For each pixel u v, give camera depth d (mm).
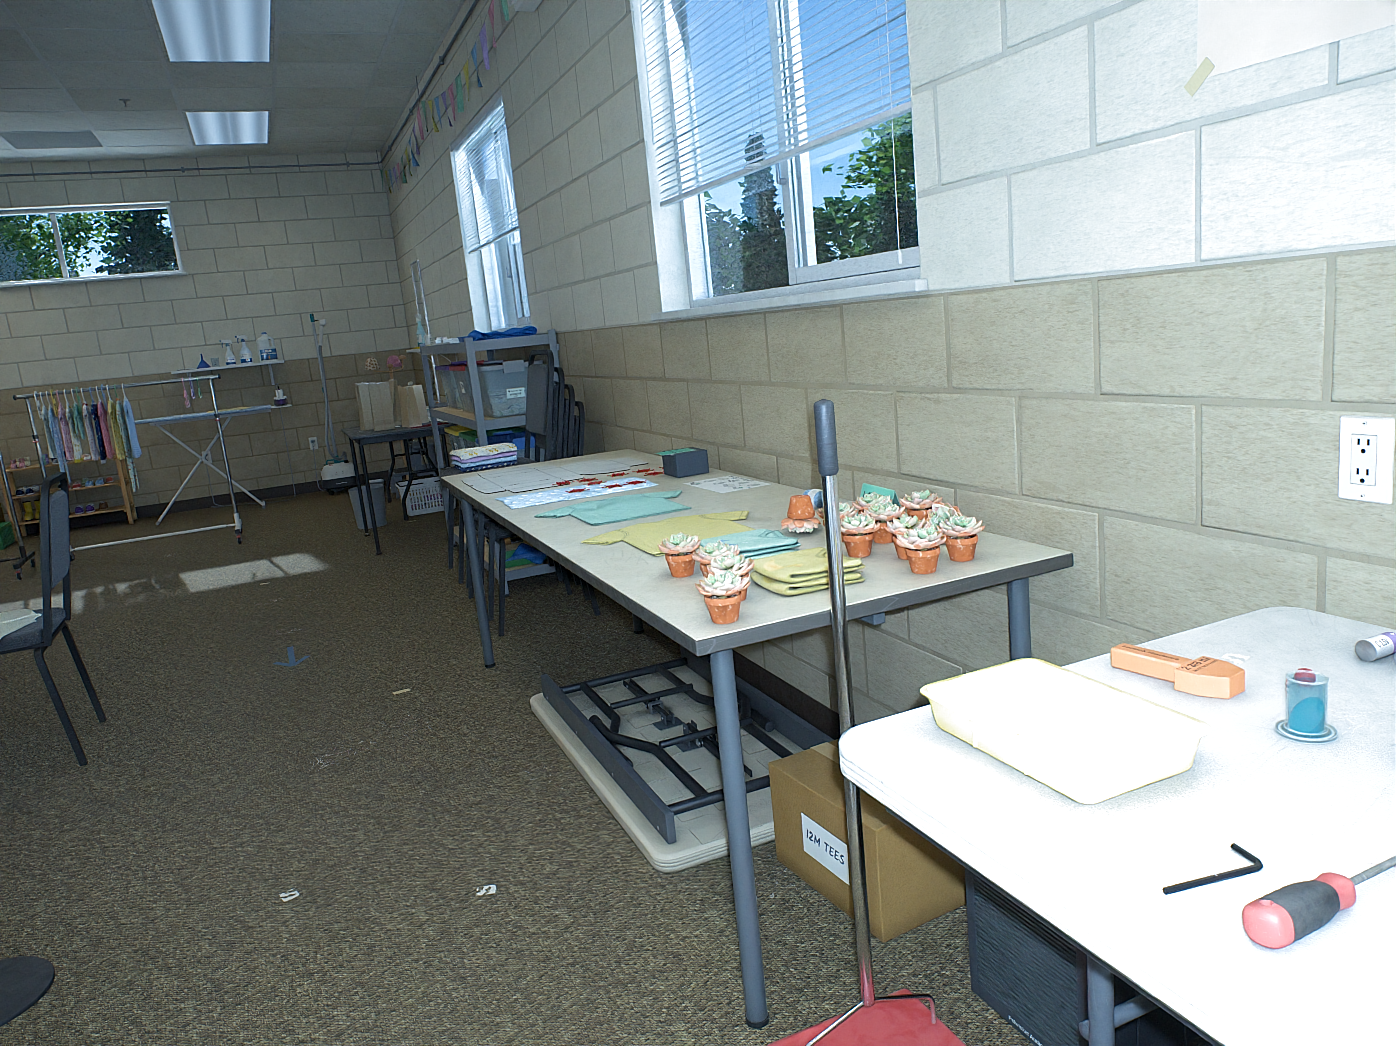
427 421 6421
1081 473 1779
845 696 1419
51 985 2060
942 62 1934
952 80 1917
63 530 3354
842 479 2546
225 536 7317
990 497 2021
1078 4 1613
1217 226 1450
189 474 8407
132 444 6702
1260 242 1393
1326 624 1315
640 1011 1803
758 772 2595
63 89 6149
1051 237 1750
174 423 8721
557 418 4184
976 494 2060
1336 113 1270
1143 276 1586
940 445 2144
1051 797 944
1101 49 1586
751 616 1603
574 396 4188
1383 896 750
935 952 1883
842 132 2324
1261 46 1343
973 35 1844
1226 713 1083
